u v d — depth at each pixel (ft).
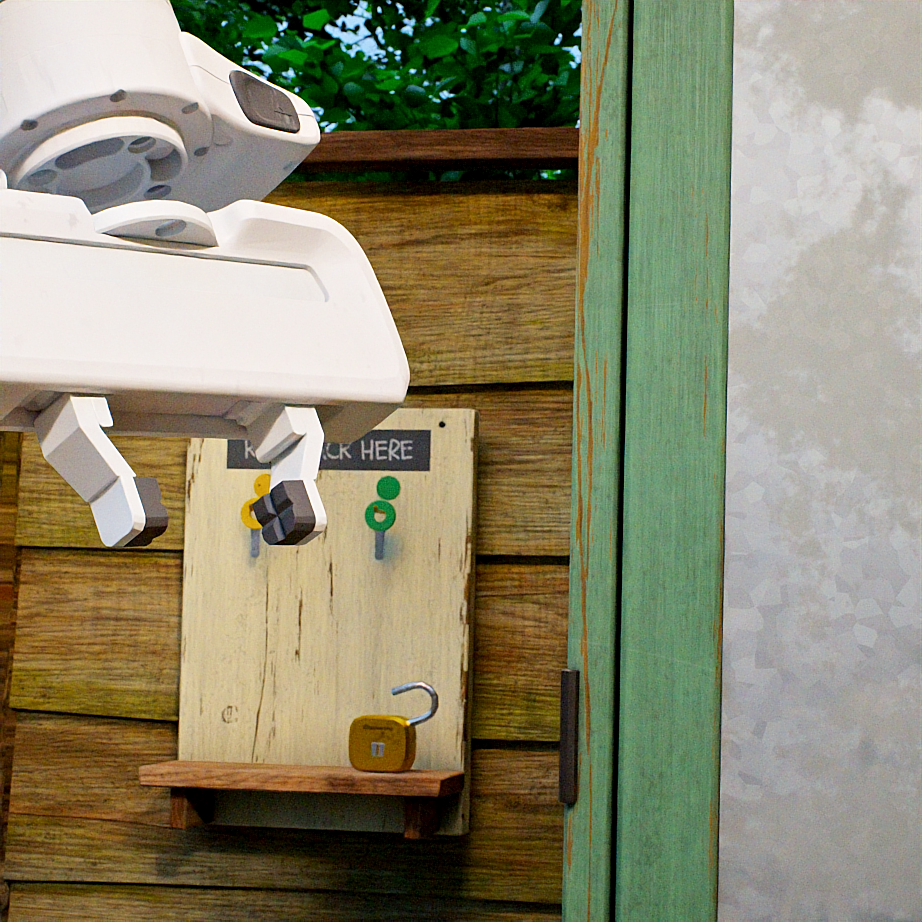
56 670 7.713
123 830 7.634
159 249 2.632
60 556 7.760
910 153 3.497
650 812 3.481
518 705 7.392
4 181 2.579
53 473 7.766
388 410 2.799
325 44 29.511
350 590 7.379
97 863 7.638
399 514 7.363
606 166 3.568
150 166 2.752
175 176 2.751
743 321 3.531
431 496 7.346
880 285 3.493
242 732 7.421
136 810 7.633
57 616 7.736
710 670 3.477
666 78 3.547
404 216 7.598
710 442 3.499
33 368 2.411
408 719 7.129
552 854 7.345
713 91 3.532
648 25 3.558
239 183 2.867
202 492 7.498
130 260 2.601
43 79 2.595
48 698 7.707
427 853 7.424
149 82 2.622
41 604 7.752
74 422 2.455
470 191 7.564
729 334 3.534
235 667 7.439
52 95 2.588
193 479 7.507
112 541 2.466
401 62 122.317
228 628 7.452
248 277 2.720
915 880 3.428
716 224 3.518
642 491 3.514
